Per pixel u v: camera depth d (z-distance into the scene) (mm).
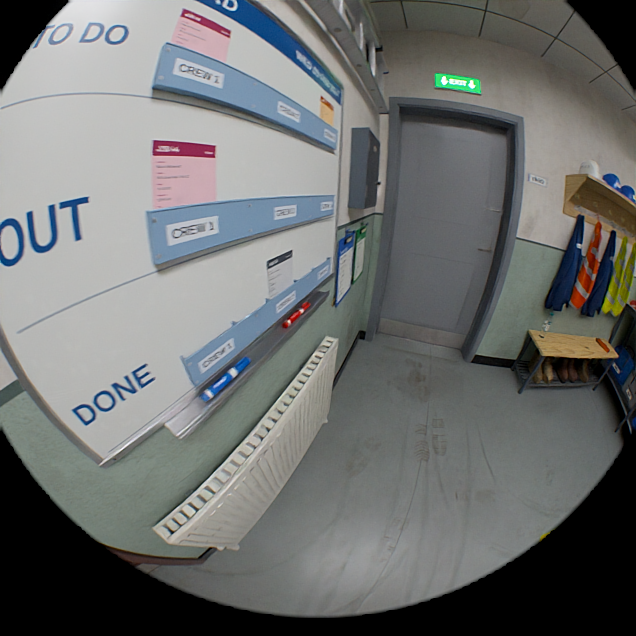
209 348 313
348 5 489
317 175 594
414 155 1462
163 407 235
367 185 896
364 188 879
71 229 119
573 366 839
